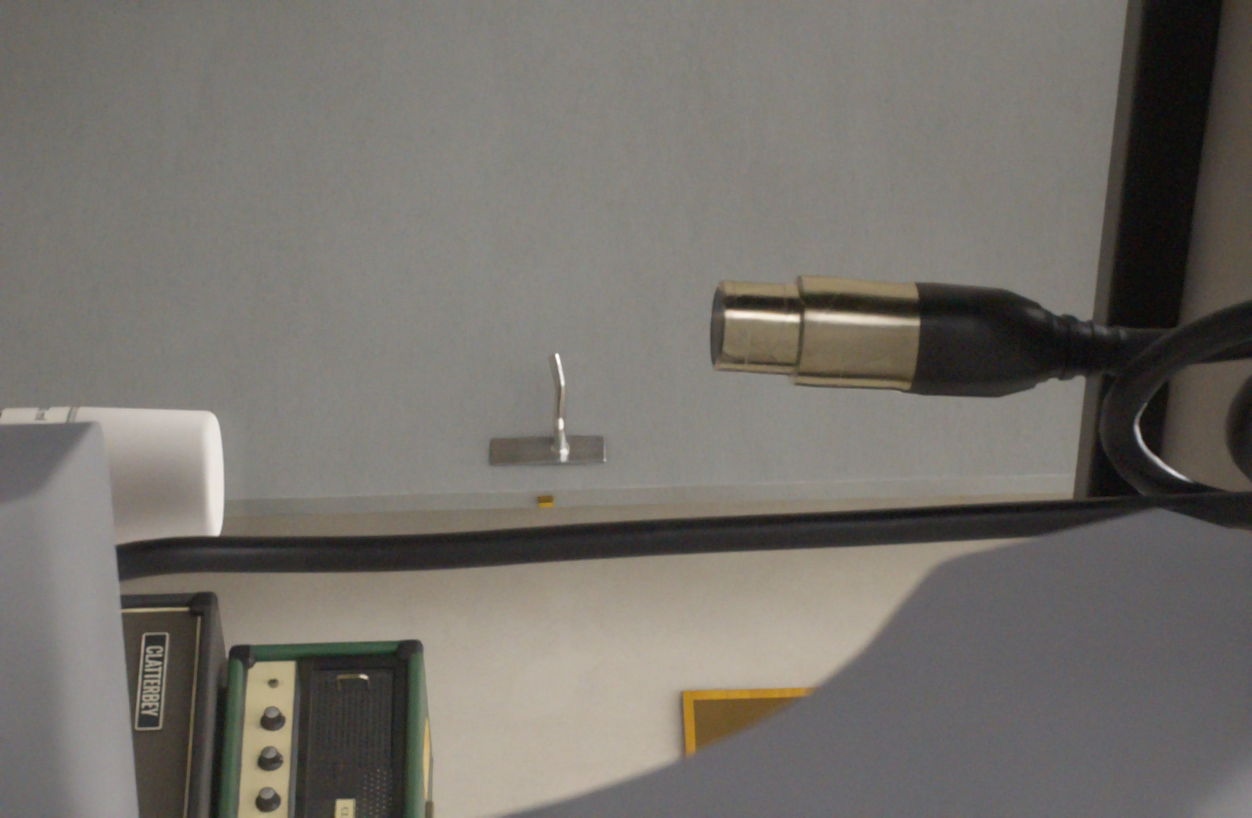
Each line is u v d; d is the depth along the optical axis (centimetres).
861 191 511.8
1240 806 17.4
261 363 496.0
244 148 518.5
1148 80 107.3
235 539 62.2
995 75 523.9
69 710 22.7
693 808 17.1
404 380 493.9
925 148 516.2
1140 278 113.4
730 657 515.2
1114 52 526.1
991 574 20.6
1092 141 516.4
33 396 493.5
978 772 17.5
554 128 519.7
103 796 24.1
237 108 522.9
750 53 527.3
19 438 23.7
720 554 527.8
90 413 130.3
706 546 62.3
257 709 448.3
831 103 521.4
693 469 484.4
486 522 532.8
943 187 512.0
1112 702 18.5
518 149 517.5
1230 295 105.3
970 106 520.6
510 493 483.3
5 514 21.6
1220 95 106.1
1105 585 20.6
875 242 506.4
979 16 530.6
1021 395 490.5
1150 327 115.0
